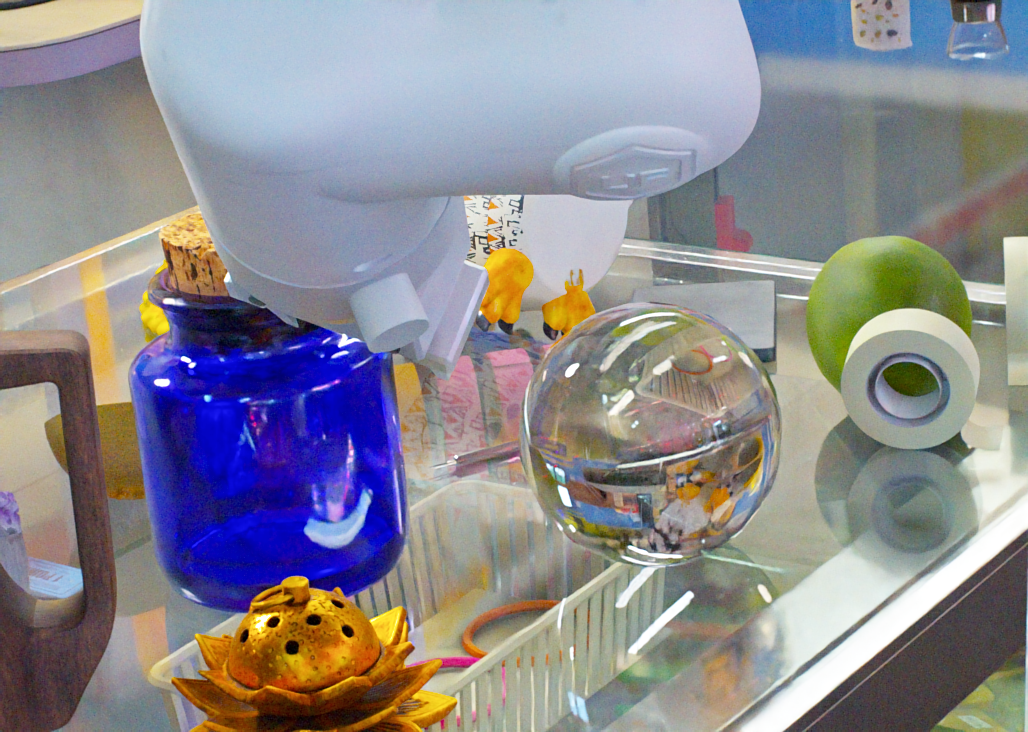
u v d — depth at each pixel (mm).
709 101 633
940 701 935
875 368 1055
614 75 624
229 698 867
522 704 1140
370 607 1245
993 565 953
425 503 1277
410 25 633
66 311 1379
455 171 648
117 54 1887
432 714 864
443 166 645
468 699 1099
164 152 2259
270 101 625
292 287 723
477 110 630
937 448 2743
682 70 627
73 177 2342
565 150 640
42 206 2381
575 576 1274
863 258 1076
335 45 628
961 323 1073
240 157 637
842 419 2906
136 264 1434
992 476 1043
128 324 1419
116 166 2303
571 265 1203
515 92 627
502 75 626
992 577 956
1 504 917
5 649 757
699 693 887
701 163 651
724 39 635
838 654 888
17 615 769
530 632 1128
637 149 636
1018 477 1040
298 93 625
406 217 698
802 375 1289
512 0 631
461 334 812
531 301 1204
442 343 810
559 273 1199
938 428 1050
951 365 1035
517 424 1664
